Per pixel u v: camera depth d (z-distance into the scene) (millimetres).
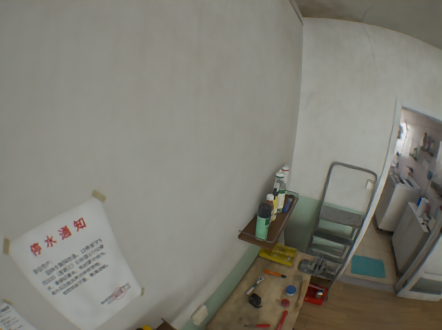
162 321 452
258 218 795
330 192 1555
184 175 442
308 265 1158
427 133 1898
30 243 131
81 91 183
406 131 2862
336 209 1541
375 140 1208
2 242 80
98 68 193
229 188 669
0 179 86
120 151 276
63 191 190
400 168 3052
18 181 117
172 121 367
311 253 1675
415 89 864
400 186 2111
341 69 1165
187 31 316
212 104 470
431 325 628
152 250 388
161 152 362
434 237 1024
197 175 488
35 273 129
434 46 569
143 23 224
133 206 323
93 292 238
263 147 884
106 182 262
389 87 999
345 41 1048
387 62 927
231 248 827
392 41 819
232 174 665
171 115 360
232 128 590
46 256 157
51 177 169
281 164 1289
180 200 448
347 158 1385
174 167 406
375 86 1064
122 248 308
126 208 309
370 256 2056
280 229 858
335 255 1705
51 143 161
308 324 1301
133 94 267
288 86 1059
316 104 1379
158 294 425
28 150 128
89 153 223
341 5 760
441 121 789
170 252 449
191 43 339
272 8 625
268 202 855
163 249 422
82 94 186
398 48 815
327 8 869
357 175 1378
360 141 1282
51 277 158
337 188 1509
